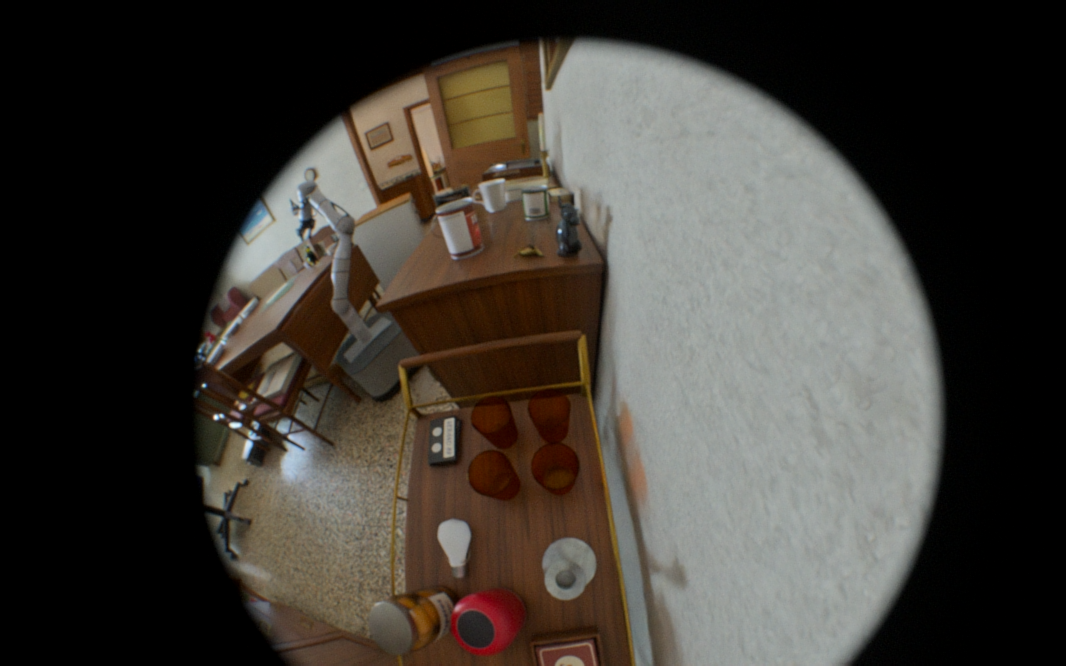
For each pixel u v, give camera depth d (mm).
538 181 605
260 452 1040
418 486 426
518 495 419
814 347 75
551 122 710
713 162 92
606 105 185
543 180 607
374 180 1472
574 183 528
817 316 69
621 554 592
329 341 936
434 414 505
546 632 303
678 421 232
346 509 953
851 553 53
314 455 1103
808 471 84
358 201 1571
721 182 95
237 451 1097
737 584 133
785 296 84
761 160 61
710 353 162
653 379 285
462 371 596
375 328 1174
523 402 512
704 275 147
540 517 400
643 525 381
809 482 83
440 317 439
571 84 276
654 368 276
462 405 735
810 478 83
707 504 184
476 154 1518
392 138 1762
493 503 412
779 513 103
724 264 123
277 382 780
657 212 182
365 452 1117
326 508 945
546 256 394
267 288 1703
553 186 723
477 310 444
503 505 411
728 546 151
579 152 392
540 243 427
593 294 449
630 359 364
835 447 68
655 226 195
